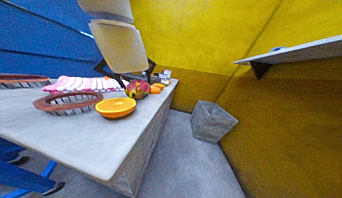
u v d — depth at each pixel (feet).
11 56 1.472
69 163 0.241
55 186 1.366
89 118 0.426
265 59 1.822
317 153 1.131
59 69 2.084
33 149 0.265
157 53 3.857
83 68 2.572
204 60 3.529
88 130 0.354
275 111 1.726
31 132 0.304
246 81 2.721
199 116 3.289
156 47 3.736
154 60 4.060
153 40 3.621
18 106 0.424
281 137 1.523
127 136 0.358
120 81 0.625
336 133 1.045
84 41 2.386
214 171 2.184
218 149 2.904
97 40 0.399
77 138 0.312
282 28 2.083
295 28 1.809
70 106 0.392
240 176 2.031
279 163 1.452
